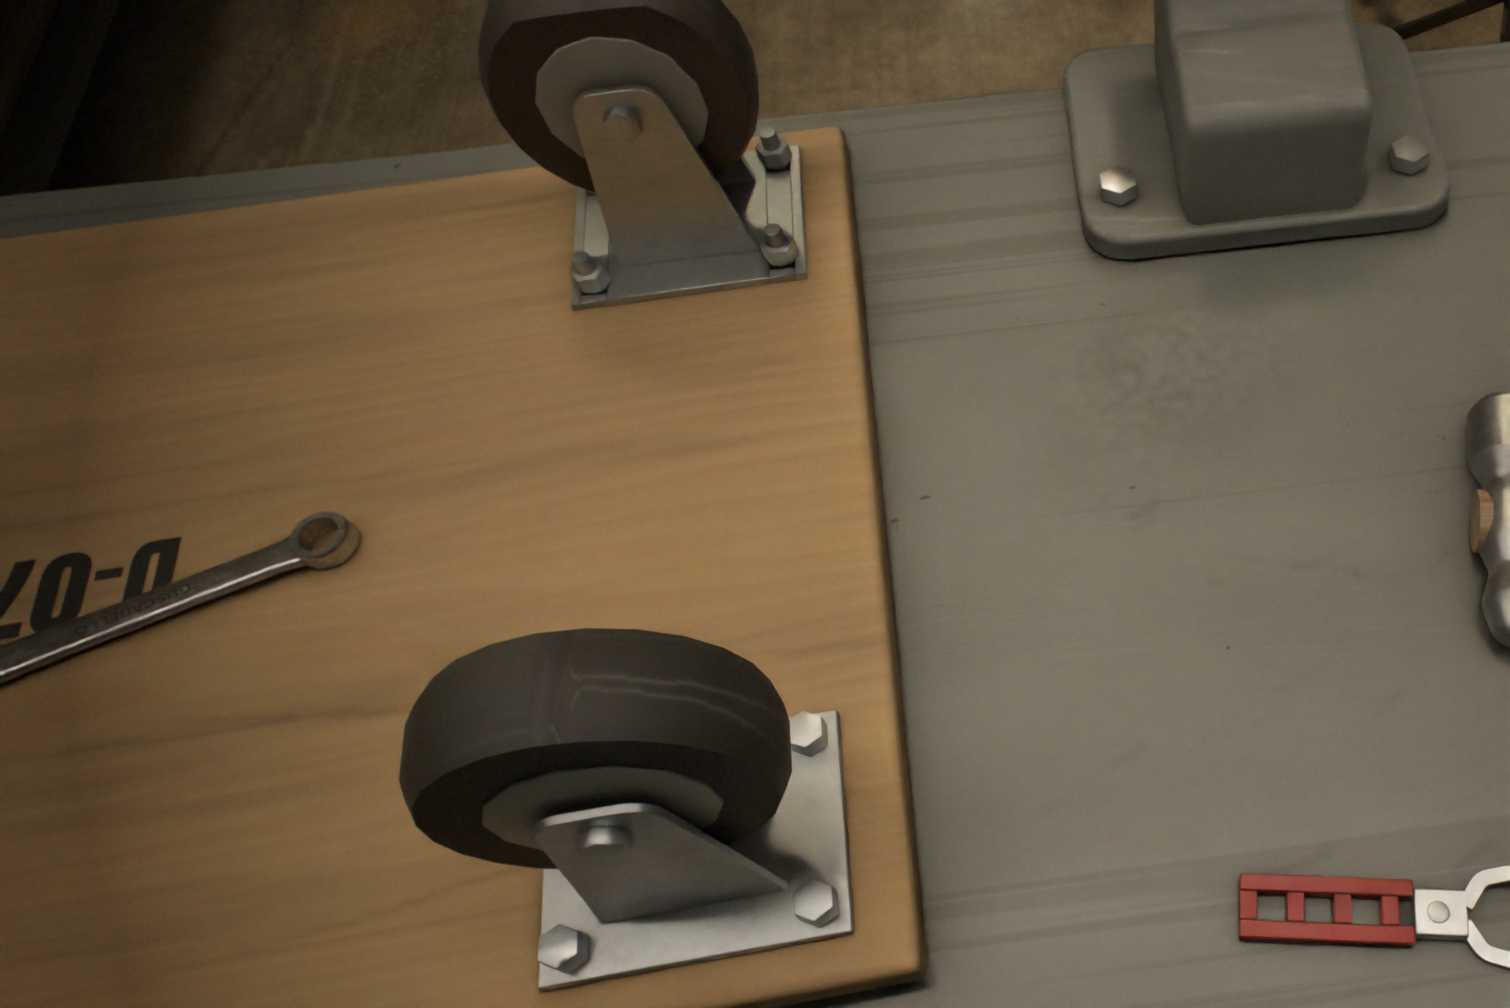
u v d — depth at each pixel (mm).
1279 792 453
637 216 523
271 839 428
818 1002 421
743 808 364
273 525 488
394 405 516
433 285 547
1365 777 455
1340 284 564
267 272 552
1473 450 497
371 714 449
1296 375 541
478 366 525
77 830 430
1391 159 577
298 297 544
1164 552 500
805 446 503
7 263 556
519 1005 400
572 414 512
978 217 587
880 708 448
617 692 316
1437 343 548
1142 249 565
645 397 516
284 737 445
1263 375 541
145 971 407
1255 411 532
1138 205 569
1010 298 563
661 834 353
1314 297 561
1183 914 433
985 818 450
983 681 475
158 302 544
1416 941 427
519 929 412
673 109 488
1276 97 519
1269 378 540
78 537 487
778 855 418
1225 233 564
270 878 421
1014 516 509
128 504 494
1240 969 424
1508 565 472
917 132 614
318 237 561
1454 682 472
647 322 535
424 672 457
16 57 1739
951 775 458
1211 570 496
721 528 485
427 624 467
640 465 500
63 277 552
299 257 556
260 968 407
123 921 415
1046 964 425
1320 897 435
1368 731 463
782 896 412
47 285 550
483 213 567
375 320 538
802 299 540
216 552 483
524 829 347
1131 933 430
